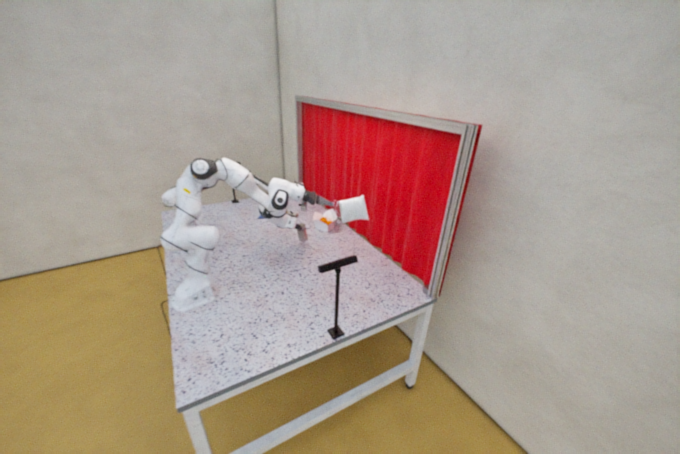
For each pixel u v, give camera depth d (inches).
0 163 96.52
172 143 119.46
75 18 92.28
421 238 64.76
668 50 34.69
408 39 66.38
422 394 74.28
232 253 75.53
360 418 68.60
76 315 94.64
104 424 65.82
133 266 119.20
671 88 35.12
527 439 62.14
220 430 65.41
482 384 69.35
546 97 46.14
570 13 41.54
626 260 42.06
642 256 40.51
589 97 41.72
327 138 92.52
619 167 40.58
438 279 59.59
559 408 54.89
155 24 102.46
